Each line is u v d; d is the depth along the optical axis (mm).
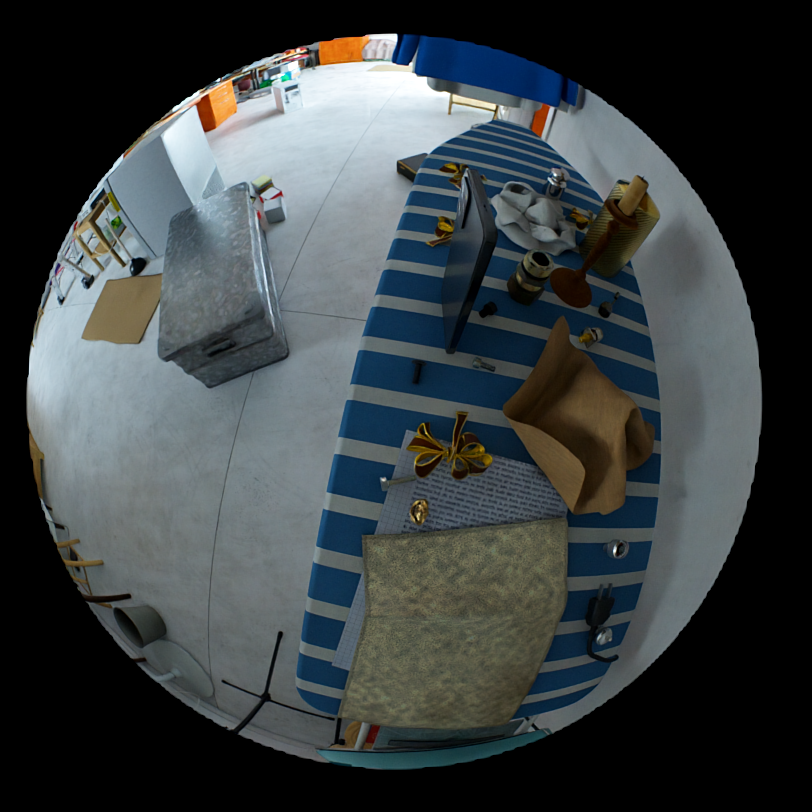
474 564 256
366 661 229
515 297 327
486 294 335
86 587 879
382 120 1845
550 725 261
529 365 313
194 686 789
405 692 218
